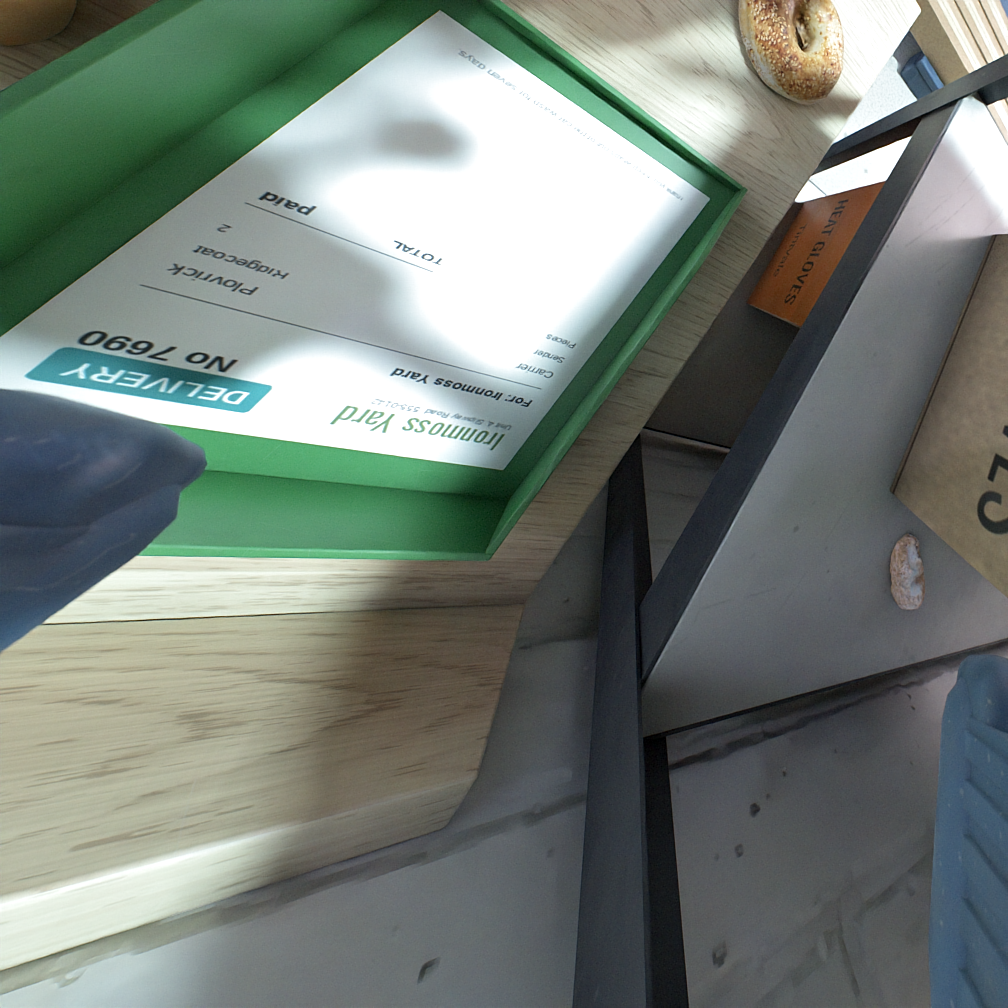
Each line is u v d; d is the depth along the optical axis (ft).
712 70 0.826
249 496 0.455
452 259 0.580
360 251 0.522
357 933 0.363
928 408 0.925
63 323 0.398
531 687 0.614
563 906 0.433
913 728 0.906
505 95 0.604
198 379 0.450
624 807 0.433
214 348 0.455
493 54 0.592
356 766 0.421
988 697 0.181
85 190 0.390
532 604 0.742
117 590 0.436
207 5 0.373
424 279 0.563
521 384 0.645
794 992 0.455
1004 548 0.647
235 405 0.468
